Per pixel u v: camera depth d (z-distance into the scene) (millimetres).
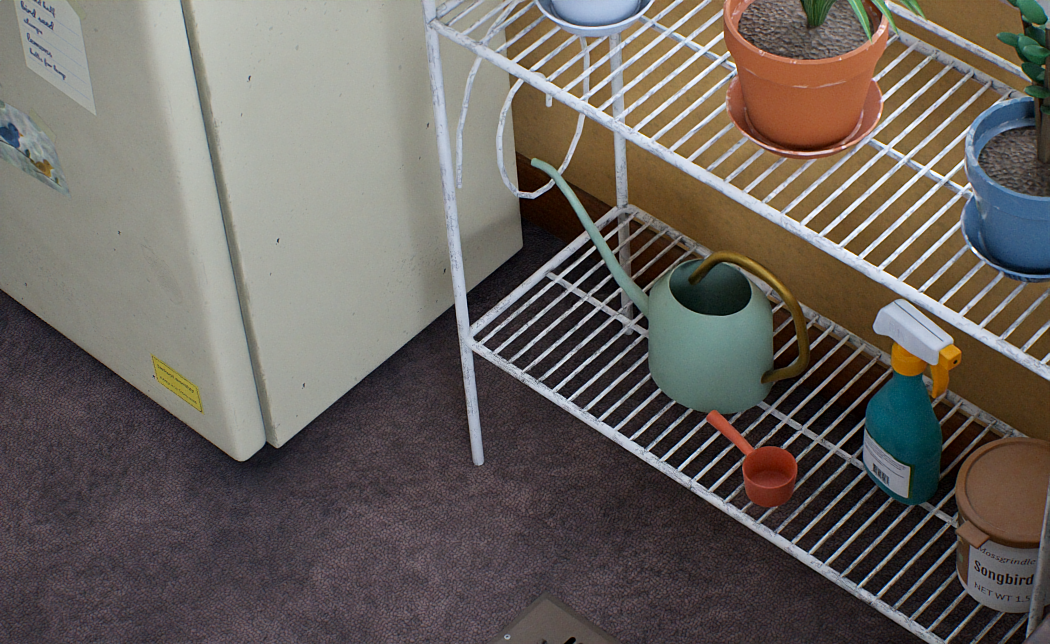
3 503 2765
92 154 2518
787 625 2599
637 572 2656
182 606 2658
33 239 2754
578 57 2266
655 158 2781
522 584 2654
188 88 2356
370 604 2647
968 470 2312
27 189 2685
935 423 2378
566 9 2267
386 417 2819
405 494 2744
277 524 2725
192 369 2656
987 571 2310
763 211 2125
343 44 2502
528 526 2705
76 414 2847
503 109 2480
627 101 2754
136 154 2447
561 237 2980
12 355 2914
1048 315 2469
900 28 2374
